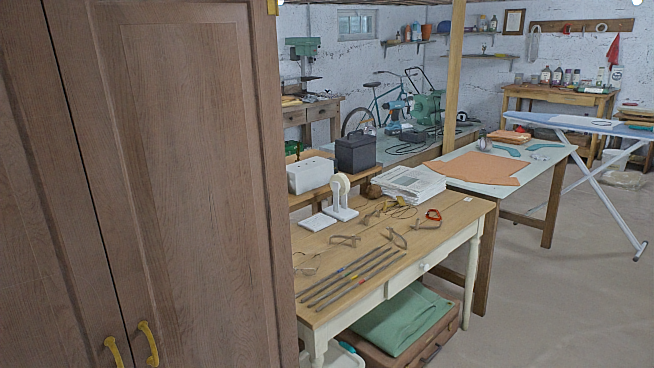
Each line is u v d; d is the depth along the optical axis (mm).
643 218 3530
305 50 4306
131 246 818
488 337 2268
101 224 768
